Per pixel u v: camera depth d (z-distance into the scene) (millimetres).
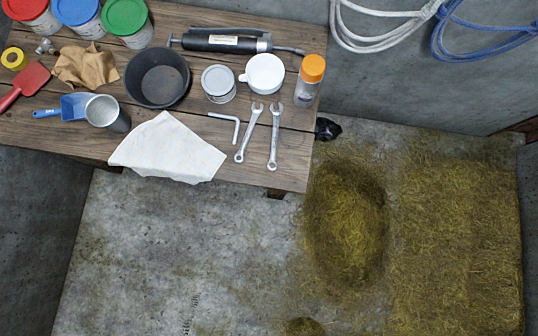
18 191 1395
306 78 914
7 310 1441
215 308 1818
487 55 1083
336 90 1698
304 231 1891
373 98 1719
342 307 1814
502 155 1979
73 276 1848
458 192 1931
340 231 1715
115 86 1143
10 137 1109
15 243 1425
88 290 1834
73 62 1146
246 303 1820
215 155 1095
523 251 1803
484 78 1364
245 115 1124
